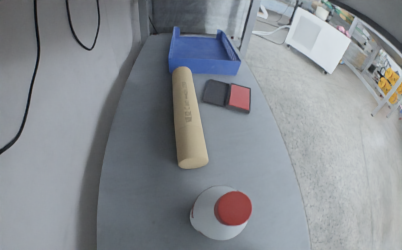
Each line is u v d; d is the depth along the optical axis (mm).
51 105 198
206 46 656
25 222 78
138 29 764
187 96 358
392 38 75
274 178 323
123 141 334
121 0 434
